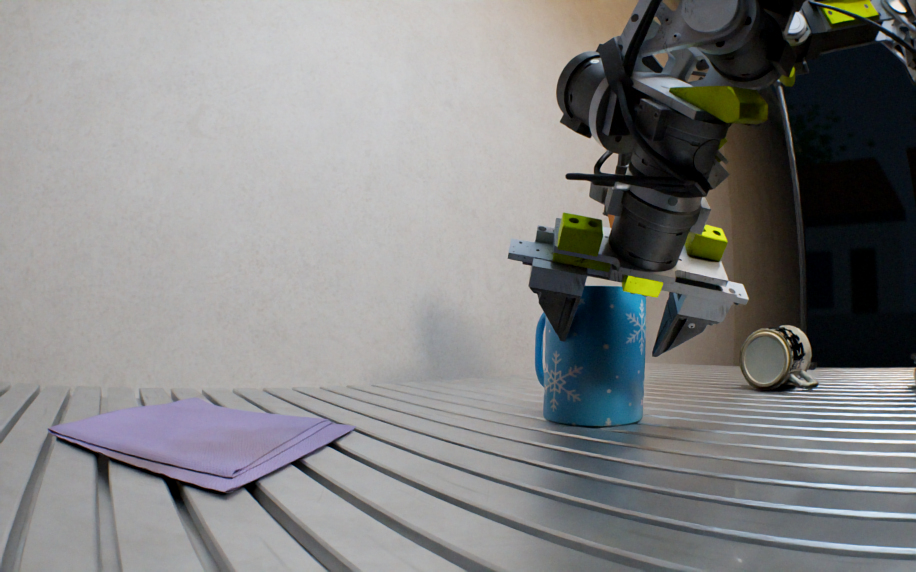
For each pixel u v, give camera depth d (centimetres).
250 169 68.4
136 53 53.7
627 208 32.2
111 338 53.1
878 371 66.7
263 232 70.1
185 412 34.7
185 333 61.1
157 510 16.2
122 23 51.1
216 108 64.0
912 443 22.9
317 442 31.2
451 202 96.6
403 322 87.9
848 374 67.6
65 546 10.7
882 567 10.0
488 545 17.1
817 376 68.3
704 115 25.4
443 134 95.6
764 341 56.6
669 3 199.0
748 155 271.5
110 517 16.2
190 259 61.9
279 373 71.2
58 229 47.5
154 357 57.6
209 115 63.3
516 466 28.5
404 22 89.0
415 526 18.9
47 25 41.9
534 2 119.7
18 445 18.2
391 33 86.8
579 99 33.7
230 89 65.4
